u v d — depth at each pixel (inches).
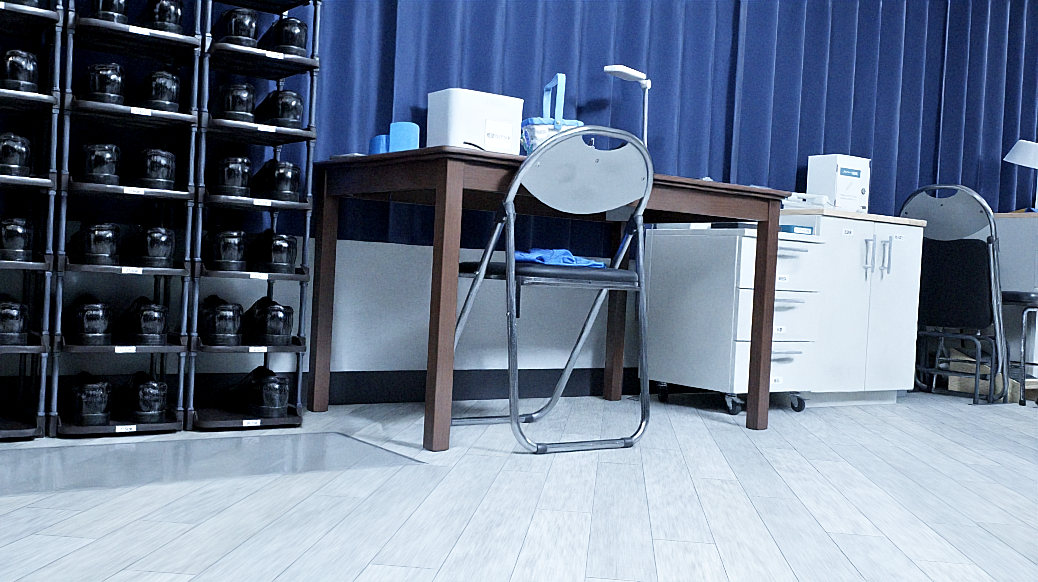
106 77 94.20
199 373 115.59
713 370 137.02
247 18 101.40
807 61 170.59
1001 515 82.88
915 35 185.56
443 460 92.82
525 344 142.01
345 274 125.71
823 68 169.86
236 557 59.56
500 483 84.07
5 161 89.90
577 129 98.32
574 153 99.92
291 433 103.10
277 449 94.01
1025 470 105.47
